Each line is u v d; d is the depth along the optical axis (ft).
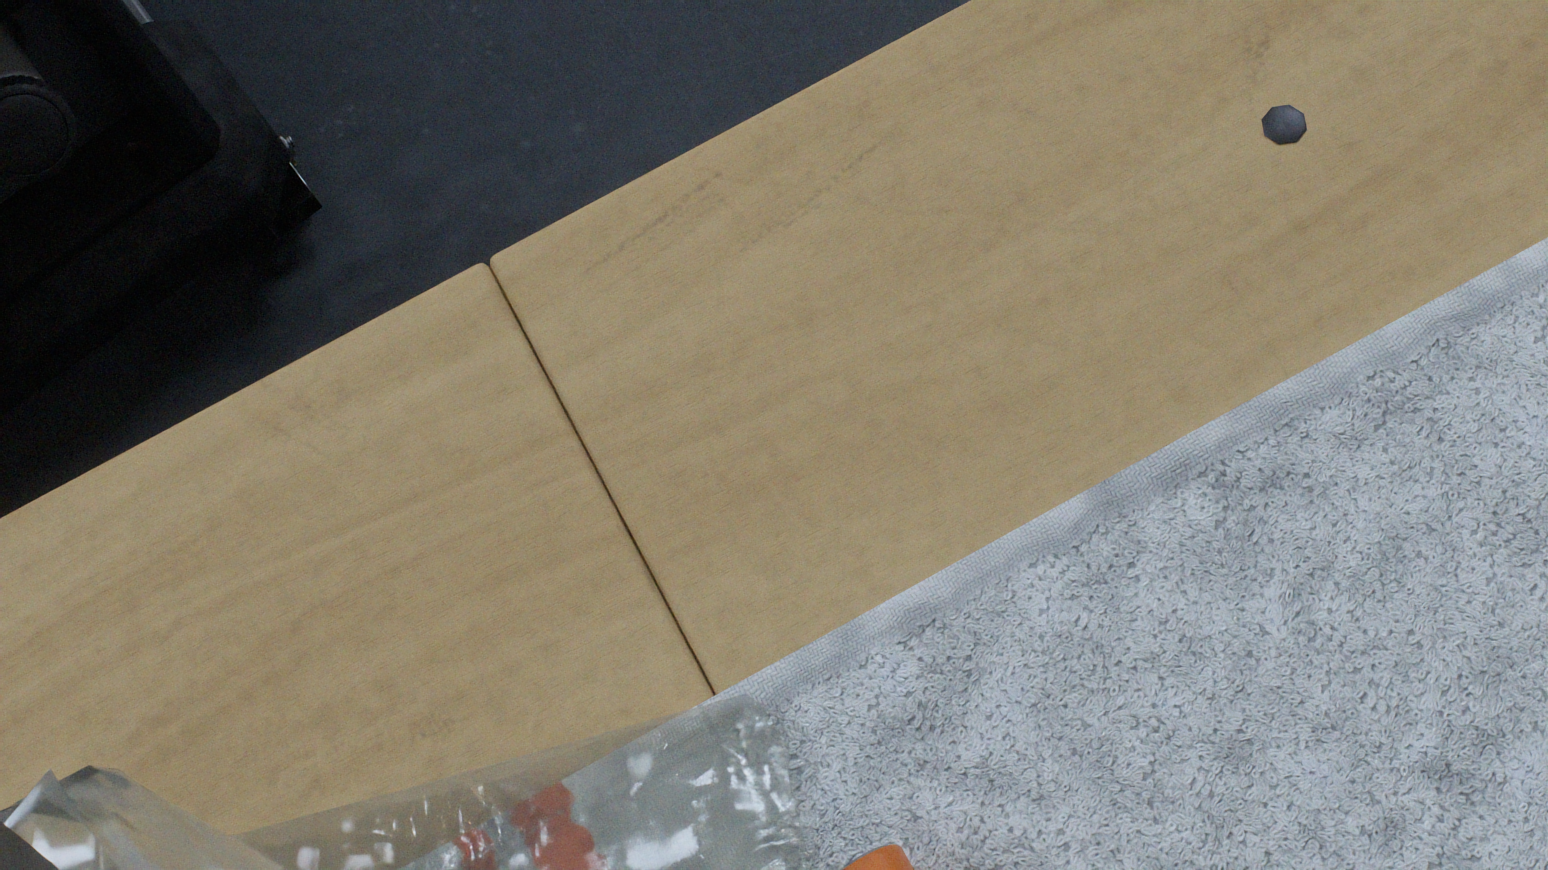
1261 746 1.221
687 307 1.371
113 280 3.978
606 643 1.303
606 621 1.308
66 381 4.372
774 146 1.401
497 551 1.332
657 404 1.351
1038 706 1.245
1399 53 1.369
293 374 1.389
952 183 1.377
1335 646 1.235
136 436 4.311
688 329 1.366
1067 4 1.410
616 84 4.445
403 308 1.395
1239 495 1.272
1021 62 1.400
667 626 1.302
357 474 1.360
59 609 1.354
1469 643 1.226
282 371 1.391
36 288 3.938
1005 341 1.337
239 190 4.009
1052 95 1.389
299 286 4.379
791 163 1.396
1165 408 1.309
